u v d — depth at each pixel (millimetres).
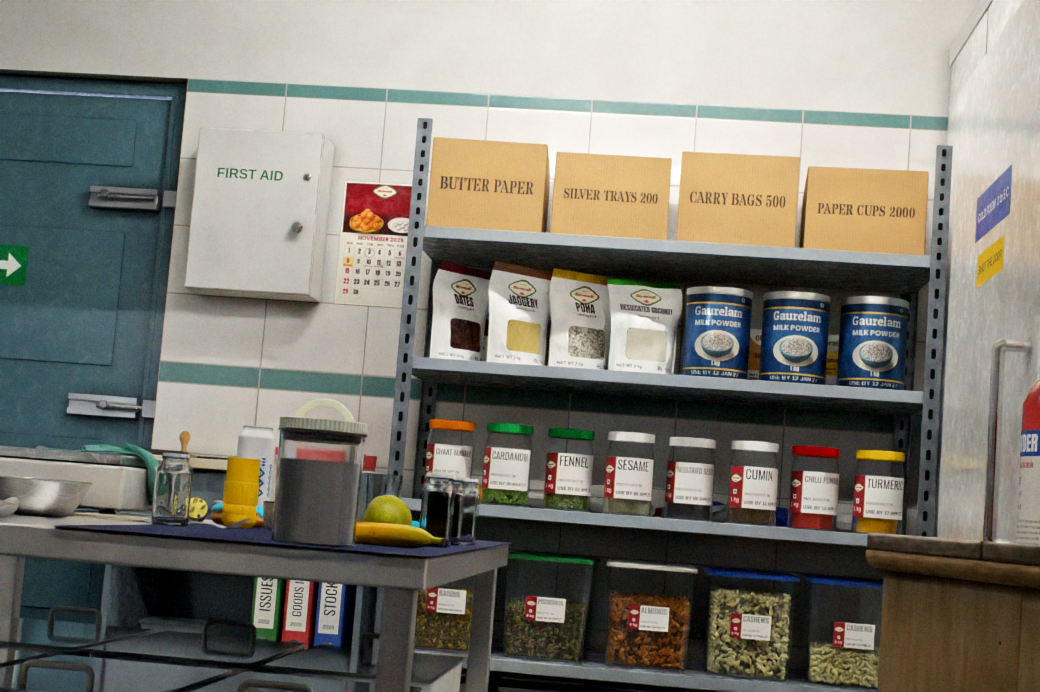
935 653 1349
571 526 4279
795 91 4341
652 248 3876
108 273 4551
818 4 4360
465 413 4339
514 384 4168
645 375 3845
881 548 1420
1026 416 2373
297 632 3921
